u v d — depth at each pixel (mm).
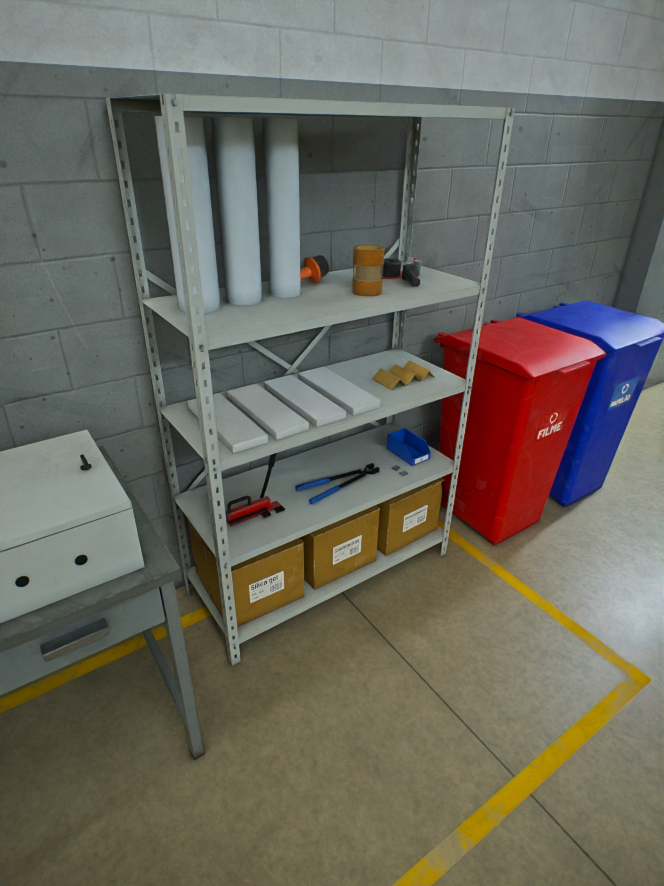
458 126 2184
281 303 1712
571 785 1684
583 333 2466
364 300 1755
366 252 1729
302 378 2106
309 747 1774
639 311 3351
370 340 2397
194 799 1633
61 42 1380
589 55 2426
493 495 2502
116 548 1278
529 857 1517
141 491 2060
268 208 1656
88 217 1578
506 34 2130
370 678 1997
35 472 1342
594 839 1558
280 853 1516
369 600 2322
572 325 2542
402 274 1987
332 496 2118
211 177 1726
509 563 2531
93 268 1642
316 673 2011
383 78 1916
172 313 1607
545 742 1800
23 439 1735
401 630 2188
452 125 2166
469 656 2086
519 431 2263
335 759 1742
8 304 1555
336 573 2237
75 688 1943
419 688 1965
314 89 1794
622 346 2394
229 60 1615
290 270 1731
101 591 1275
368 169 2034
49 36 1362
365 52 1840
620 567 2519
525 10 2134
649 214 3113
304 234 1996
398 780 1689
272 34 1652
